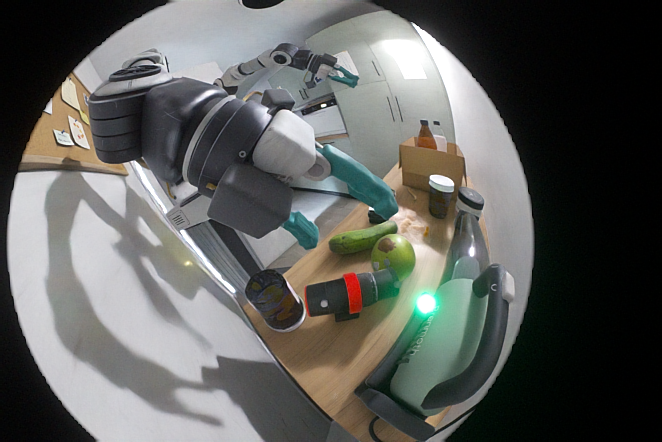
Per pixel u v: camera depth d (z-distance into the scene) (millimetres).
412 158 285
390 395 77
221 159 58
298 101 1518
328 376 146
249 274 835
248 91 2264
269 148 58
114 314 142
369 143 1108
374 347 148
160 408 80
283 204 69
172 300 372
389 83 468
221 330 534
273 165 66
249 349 615
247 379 357
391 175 462
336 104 1049
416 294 165
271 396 350
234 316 868
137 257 323
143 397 76
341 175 79
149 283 312
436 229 214
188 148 55
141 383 94
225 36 412
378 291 148
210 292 800
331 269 288
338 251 280
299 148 57
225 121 52
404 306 165
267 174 70
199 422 103
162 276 408
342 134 1285
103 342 86
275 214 67
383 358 125
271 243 1485
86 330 69
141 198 590
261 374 466
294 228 140
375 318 179
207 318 508
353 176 78
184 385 162
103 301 132
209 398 176
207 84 52
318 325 215
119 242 265
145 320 211
